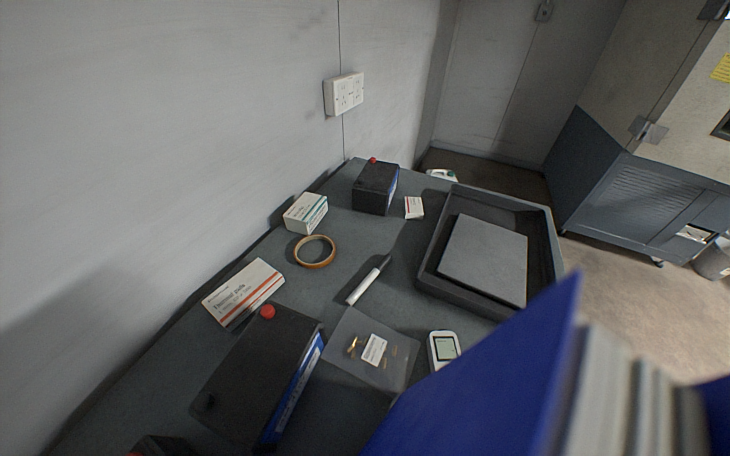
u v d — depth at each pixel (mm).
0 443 178
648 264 1450
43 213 191
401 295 406
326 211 568
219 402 219
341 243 495
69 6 159
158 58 243
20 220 175
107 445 227
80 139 203
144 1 210
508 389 58
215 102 327
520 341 71
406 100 1253
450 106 2376
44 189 187
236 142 383
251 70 363
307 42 454
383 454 135
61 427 233
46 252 200
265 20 352
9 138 154
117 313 282
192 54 275
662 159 998
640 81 1081
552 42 1708
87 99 198
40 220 190
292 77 450
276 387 233
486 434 52
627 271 1403
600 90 1494
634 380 54
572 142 1745
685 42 795
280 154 493
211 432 253
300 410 277
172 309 361
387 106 1008
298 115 505
